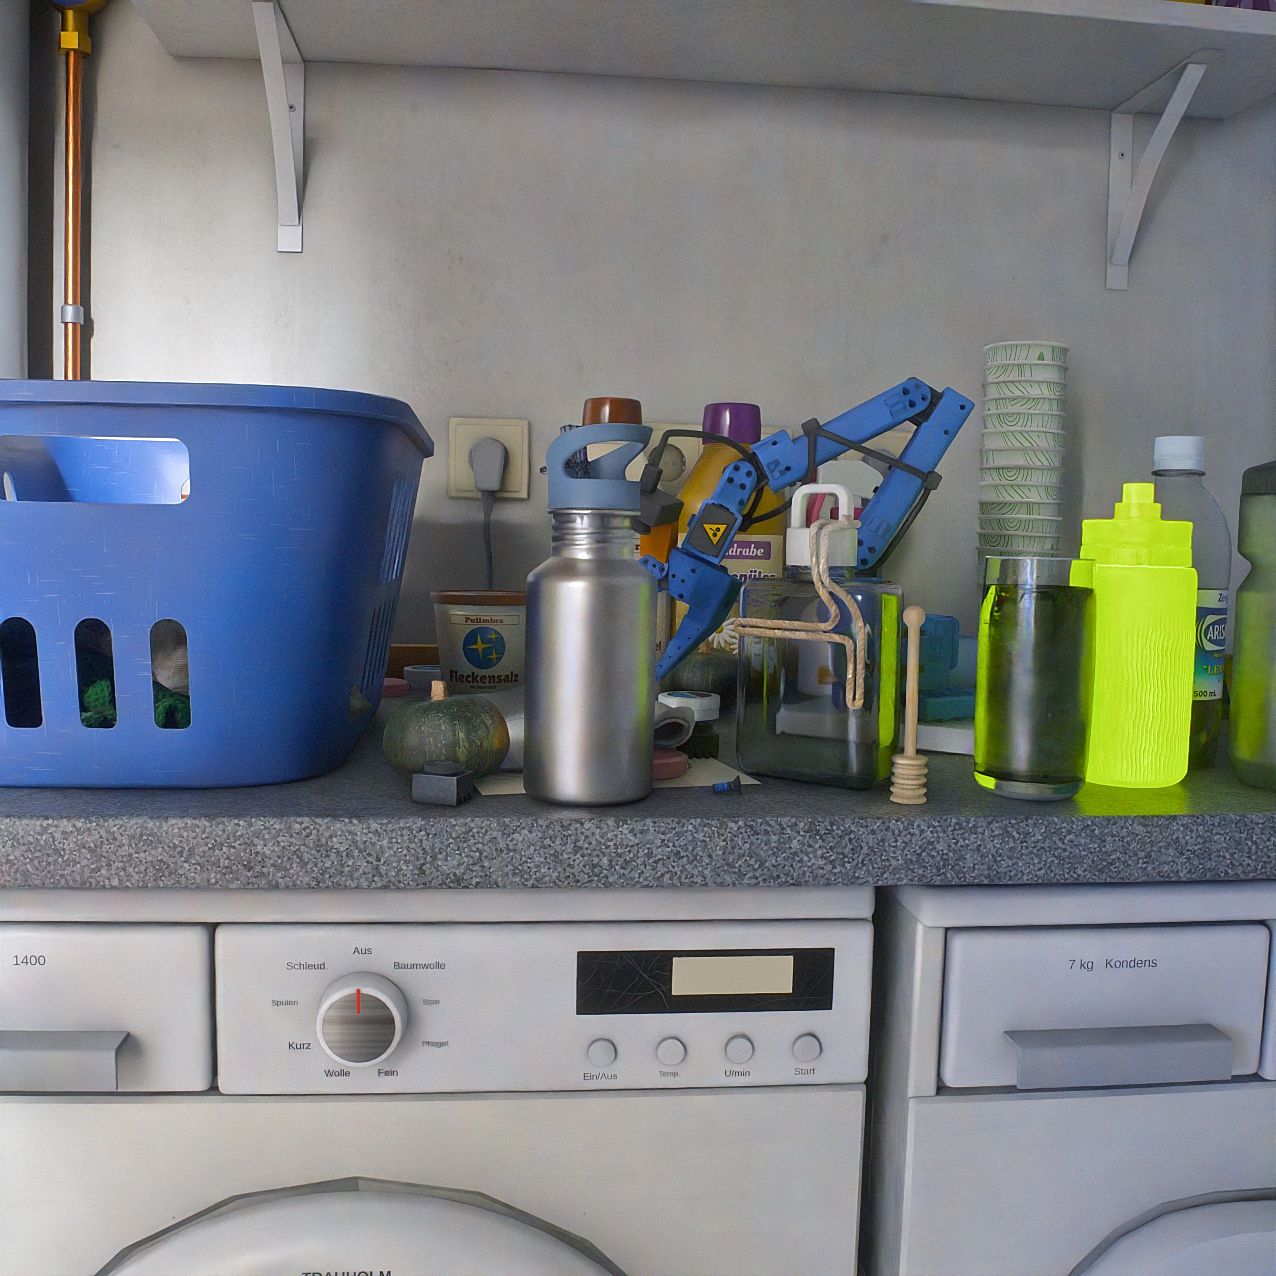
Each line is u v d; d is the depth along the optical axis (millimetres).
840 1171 729
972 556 1304
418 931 689
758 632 733
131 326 1202
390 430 706
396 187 1215
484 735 699
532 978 697
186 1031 680
